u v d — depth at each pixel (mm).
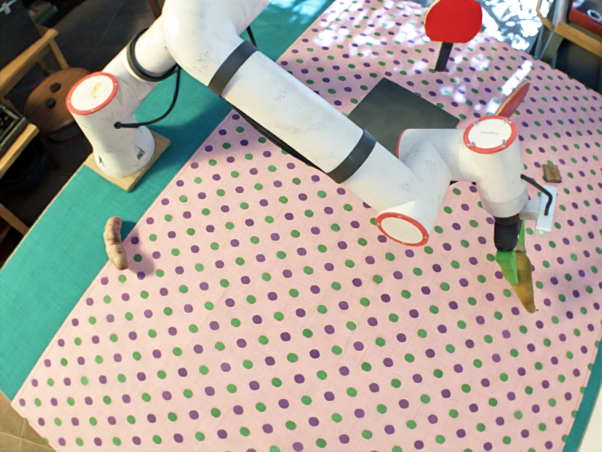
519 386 747
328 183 947
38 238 903
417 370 772
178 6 481
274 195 937
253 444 720
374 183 563
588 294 820
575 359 761
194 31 482
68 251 888
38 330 809
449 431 719
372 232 895
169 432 727
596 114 1044
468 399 743
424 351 787
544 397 733
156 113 1048
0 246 1754
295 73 1093
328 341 801
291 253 878
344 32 1165
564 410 717
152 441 719
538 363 764
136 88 841
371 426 730
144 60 786
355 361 783
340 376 772
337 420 737
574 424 704
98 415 737
